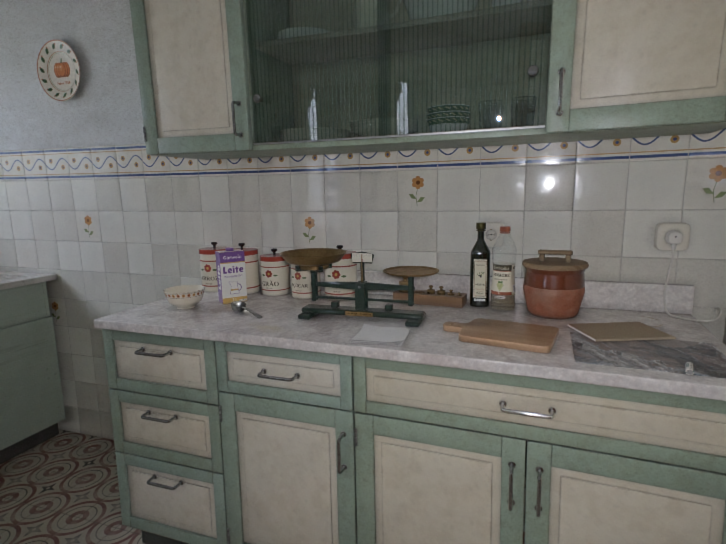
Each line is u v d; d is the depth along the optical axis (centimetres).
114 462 233.9
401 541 133.5
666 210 149.0
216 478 153.4
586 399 110.1
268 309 165.3
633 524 110.9
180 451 158.0
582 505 114.2
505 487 119.7
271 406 141.1
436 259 177.0
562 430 112.9
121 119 217.8
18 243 254.5
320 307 154.3
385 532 134.8
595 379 105.5
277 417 141.0
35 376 242.9
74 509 201.0
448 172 170.1
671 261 146.0
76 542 182.5
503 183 164.2
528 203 162.4
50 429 258.4
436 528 128.9
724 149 141.6
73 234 239.8
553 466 114.6
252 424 145.2
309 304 158.6
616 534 112.6
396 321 147.2
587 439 110.8
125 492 169.2
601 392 108.0
